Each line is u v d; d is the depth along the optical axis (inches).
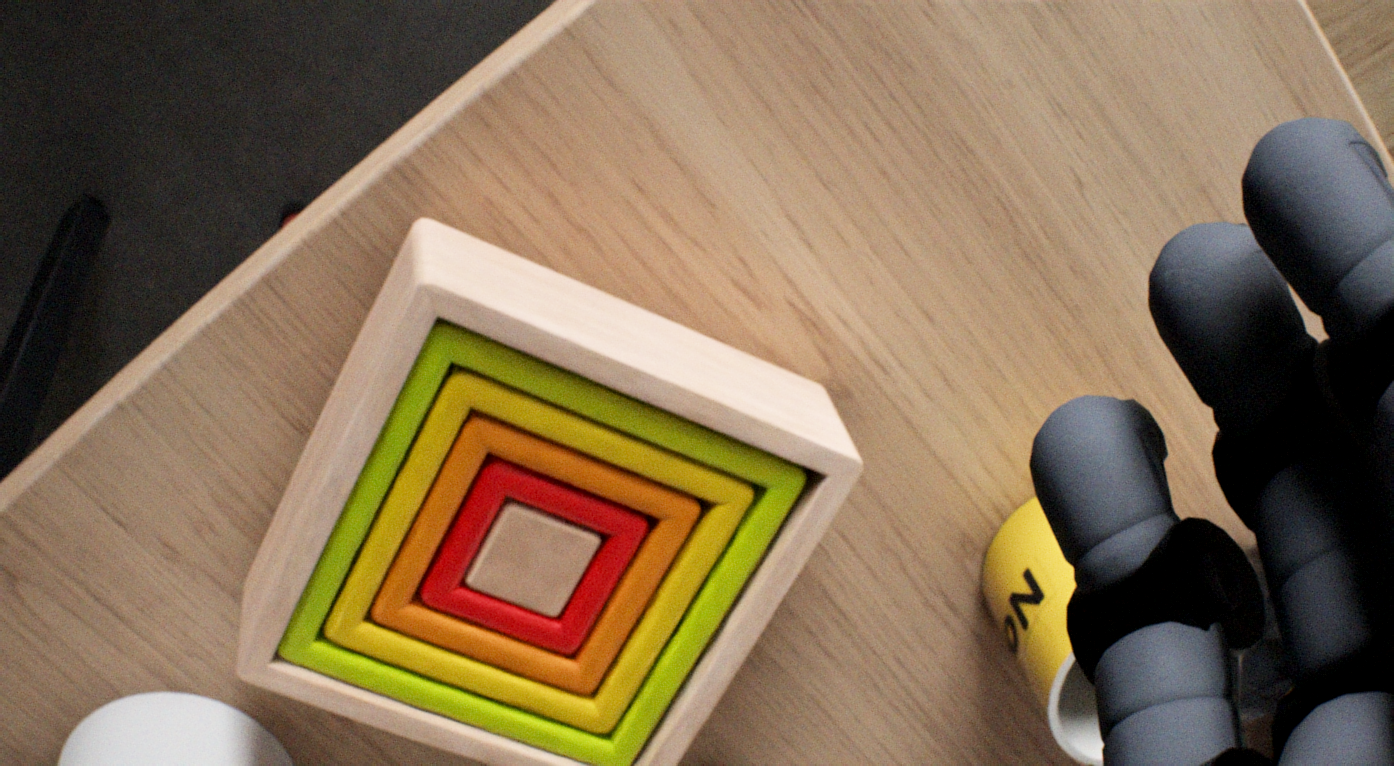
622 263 25.55
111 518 25.99
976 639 29.72
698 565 25.52
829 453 24.78
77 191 52.89
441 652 25.59
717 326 26.25
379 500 24.15
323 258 24.73
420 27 52.56
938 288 26.57
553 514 25.18
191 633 27.14
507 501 24.92
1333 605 4.60
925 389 27.33
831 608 28.90
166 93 52.03
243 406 25.55
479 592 25.47
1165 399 28.18
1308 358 4.98
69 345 55.15
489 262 24.37
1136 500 5.37
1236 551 5.45
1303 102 26.15
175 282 54.86
